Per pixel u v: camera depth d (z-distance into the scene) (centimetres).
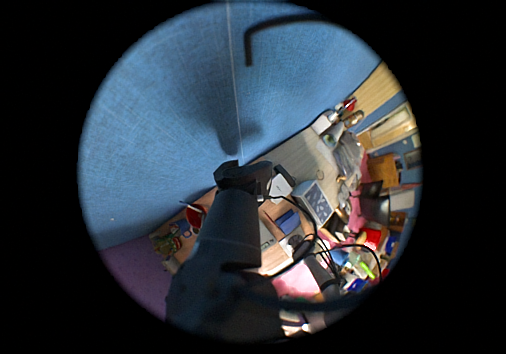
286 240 39.6
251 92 11.1
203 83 6.3
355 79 16.0
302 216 43.1
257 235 7.2
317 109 35.2
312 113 37.0
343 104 45.6
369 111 32.5
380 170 95.2
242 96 11.0
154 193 15.1
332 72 10.7
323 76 12.1
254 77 8.6
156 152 9.1
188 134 11.2
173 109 6.6
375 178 115.3
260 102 14.2
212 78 6.3
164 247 30.1
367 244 58.9
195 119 9.9
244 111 14.4
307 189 35.9
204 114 10.2
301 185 44.8
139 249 21.3
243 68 6.8
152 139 7.2
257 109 15.7
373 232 62.1
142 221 18.8
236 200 9.5
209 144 16.8
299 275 91.1
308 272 91.7
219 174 13.3
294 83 12.5
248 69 7.1
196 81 5.7
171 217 44.1
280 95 14.7
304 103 22.8
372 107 27.1
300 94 17.1
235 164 20.9
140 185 10.0
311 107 28.8
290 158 51.7
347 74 11.7
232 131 17.8
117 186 5.3
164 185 16.3
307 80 12.6
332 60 6.6
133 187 8.7
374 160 112.5
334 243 103.1
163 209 25.9
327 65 8.3
